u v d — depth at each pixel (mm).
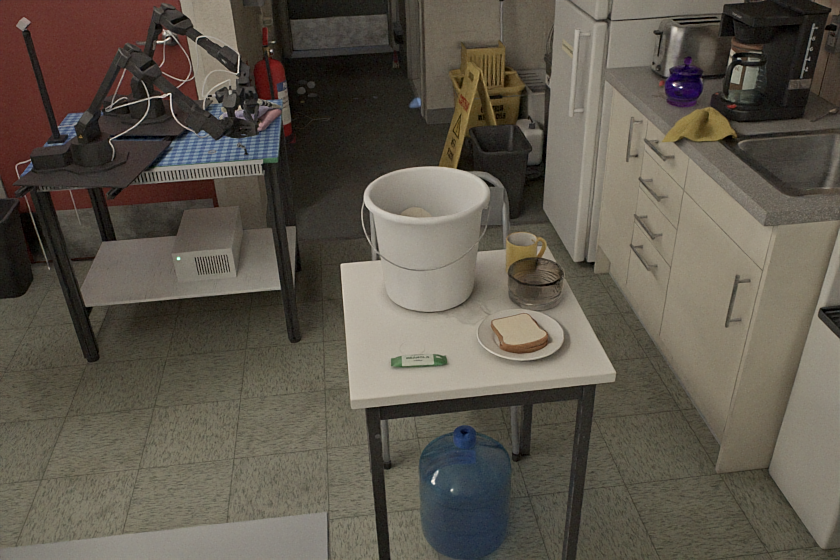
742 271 2158
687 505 2323
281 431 2649
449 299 1883
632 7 2892
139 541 1361
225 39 3235
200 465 2523
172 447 2598
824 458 2095
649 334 3050
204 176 2624
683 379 2774
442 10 4738
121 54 2330
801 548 2180
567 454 2517
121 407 2779
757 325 2125
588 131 3136
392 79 5949
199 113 2432
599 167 3228
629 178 2939
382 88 5770
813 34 2318
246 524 1386
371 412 1700
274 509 2357
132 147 2695
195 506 2376
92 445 2617
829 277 2007
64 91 3268
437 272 1823
